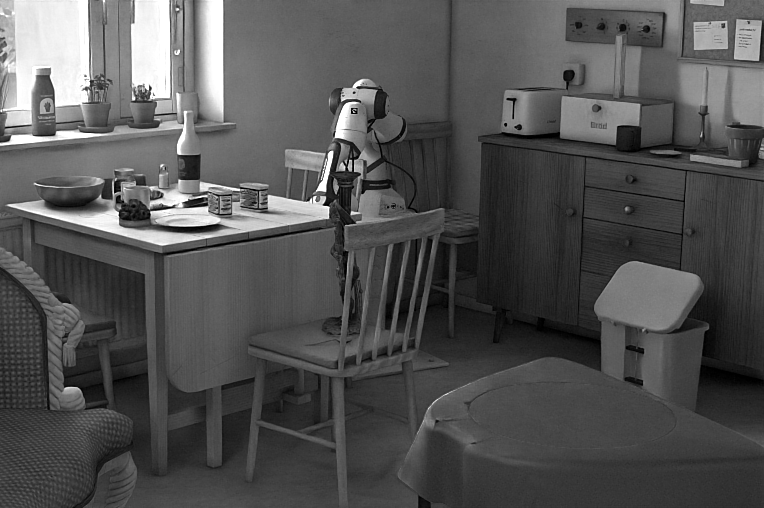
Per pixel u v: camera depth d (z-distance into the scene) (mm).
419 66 6073
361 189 4982
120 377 5171
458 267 6346
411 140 6069
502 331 5936
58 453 3170
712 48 5252
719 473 2664
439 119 6220
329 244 4380
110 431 3450
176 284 3970
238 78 5362
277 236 4406
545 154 5358
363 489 4136
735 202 4797
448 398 3016
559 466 2646
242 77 5376
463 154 6231
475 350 5639
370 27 5824
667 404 2997
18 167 4736
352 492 4112
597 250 5245
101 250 4270
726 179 4810
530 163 5417
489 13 6014
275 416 4784
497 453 2691
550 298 5437
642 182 5059
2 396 3430
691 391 4812
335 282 4426
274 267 4229
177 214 4427
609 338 4869
